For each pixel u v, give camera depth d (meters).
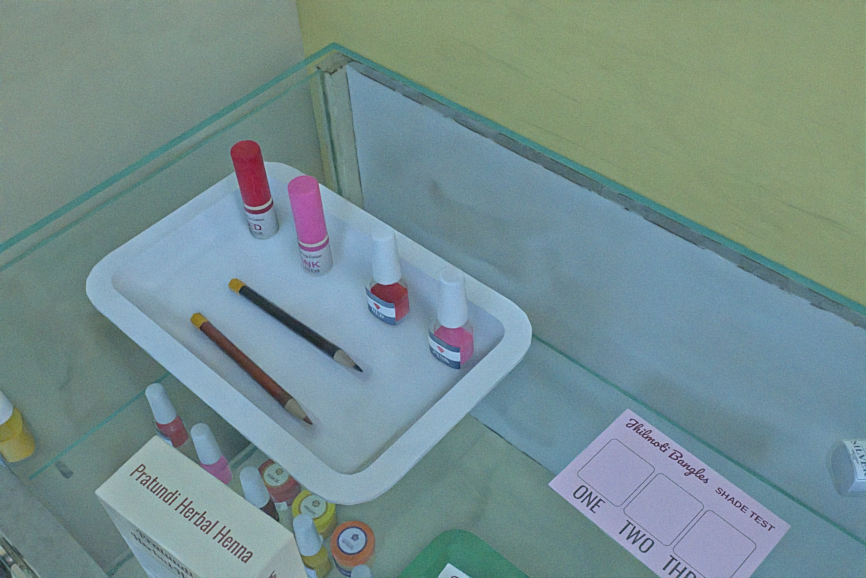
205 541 0.345
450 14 0.664
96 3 0.647
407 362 0.540
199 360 0.524
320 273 0.589
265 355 0.549
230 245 0.615
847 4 0.456
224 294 0.584
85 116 0.687
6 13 0.601
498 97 0.681
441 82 0.718
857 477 0.453
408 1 0.688
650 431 0.502
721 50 0.523
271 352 0.550
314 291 0.583
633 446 0.496
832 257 0.555
